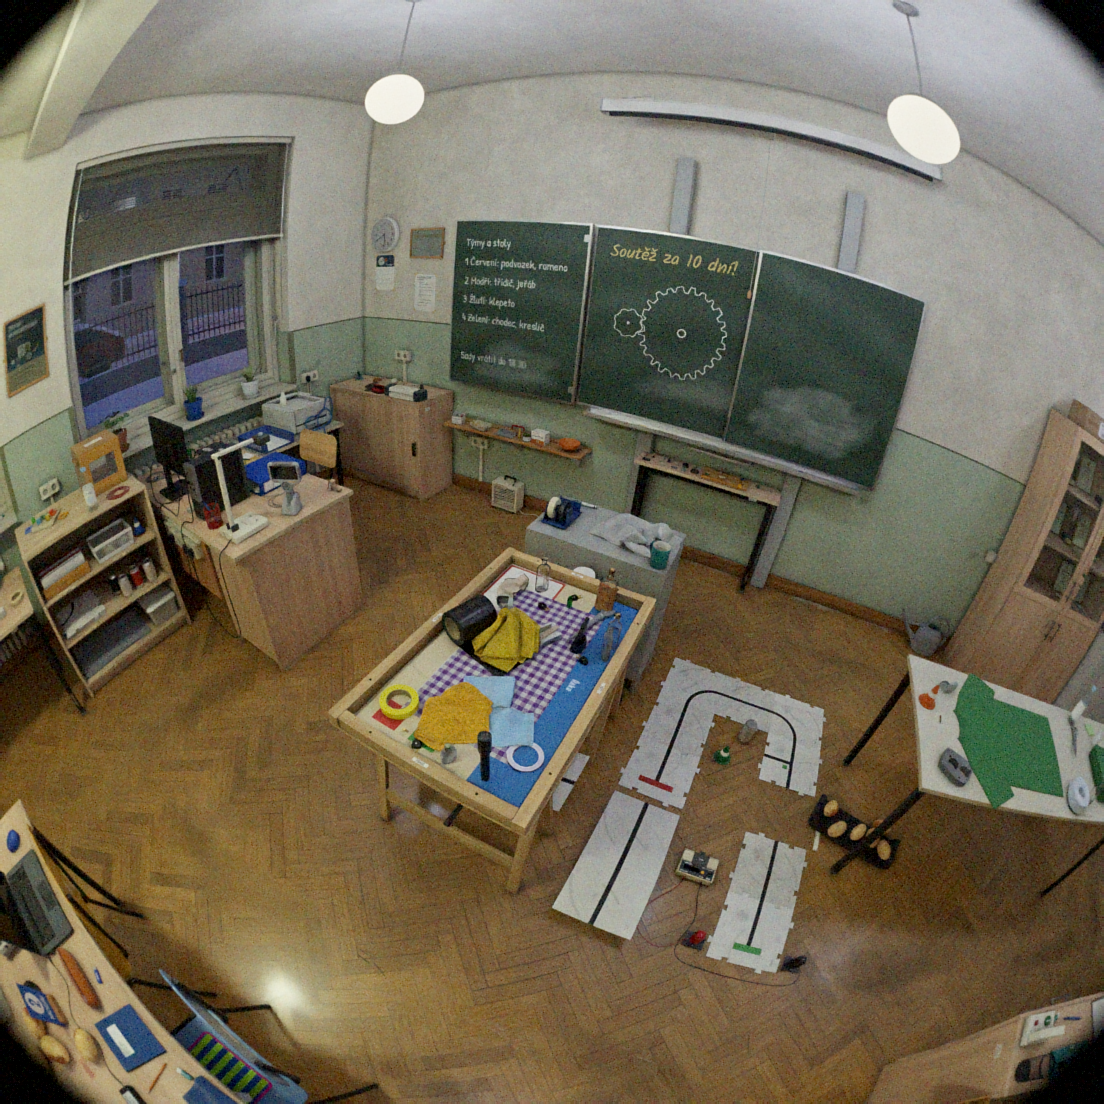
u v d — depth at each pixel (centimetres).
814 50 115.7
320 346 355.4
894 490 266.0
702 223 246.7
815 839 174.4
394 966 123.0
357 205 323.0
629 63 194.2
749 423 281.1
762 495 290.9
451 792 120.8
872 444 250.6
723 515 329.7
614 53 181.5
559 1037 106.6
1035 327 170.9
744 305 252.3
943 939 115.7
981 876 137.7
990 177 138.4
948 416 229.1
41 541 145.5
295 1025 91.2
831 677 262.0
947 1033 66.3
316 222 297.4
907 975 106.6
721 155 219.3
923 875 149.0
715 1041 102.0
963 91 76.8
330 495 235.4
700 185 234.8
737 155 215.3
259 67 144.0
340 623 264.7
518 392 337.0
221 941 110.3
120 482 195.9
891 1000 98.3
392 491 402.0
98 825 126.5
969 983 86.4
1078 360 158.4
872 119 162.3
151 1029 34.6
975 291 185.8
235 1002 89.8
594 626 185.2
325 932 128.2
